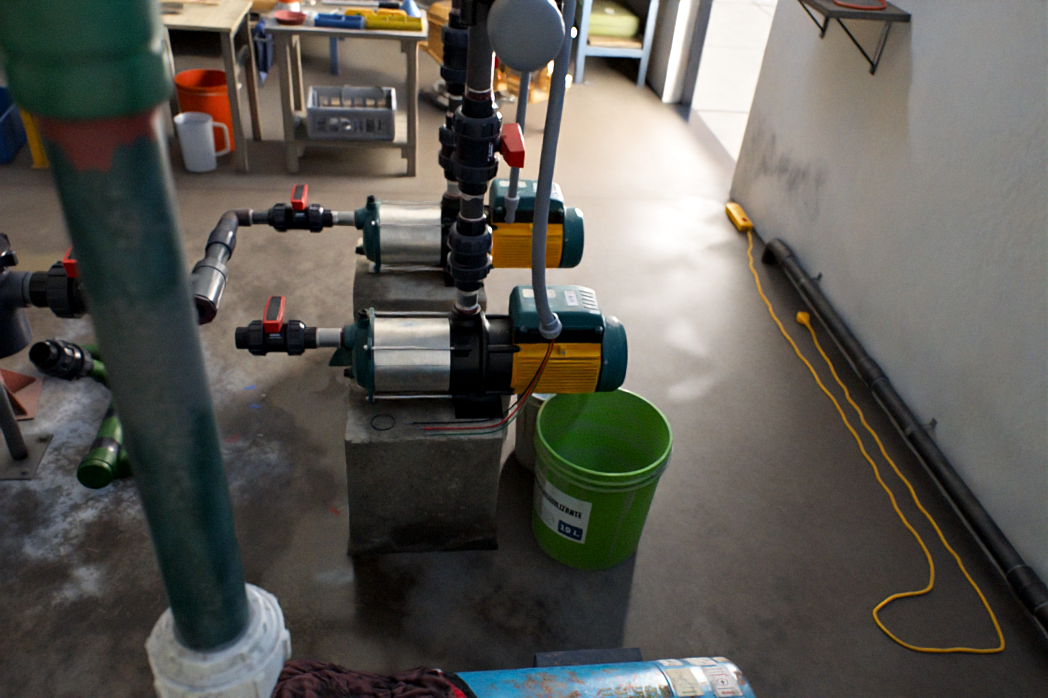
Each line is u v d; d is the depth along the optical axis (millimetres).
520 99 1761
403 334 1606
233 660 684
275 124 3659
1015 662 1695
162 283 484
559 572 1785
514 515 1907
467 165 1388
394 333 1605
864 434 2250
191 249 2741
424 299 2016
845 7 2203
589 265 2875
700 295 2773
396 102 4004
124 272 468
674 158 3723
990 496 1914
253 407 2134
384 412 1664
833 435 2236
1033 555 1784
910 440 2113
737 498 2012
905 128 2236
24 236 2720
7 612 1596
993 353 1904
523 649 1625
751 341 2574
